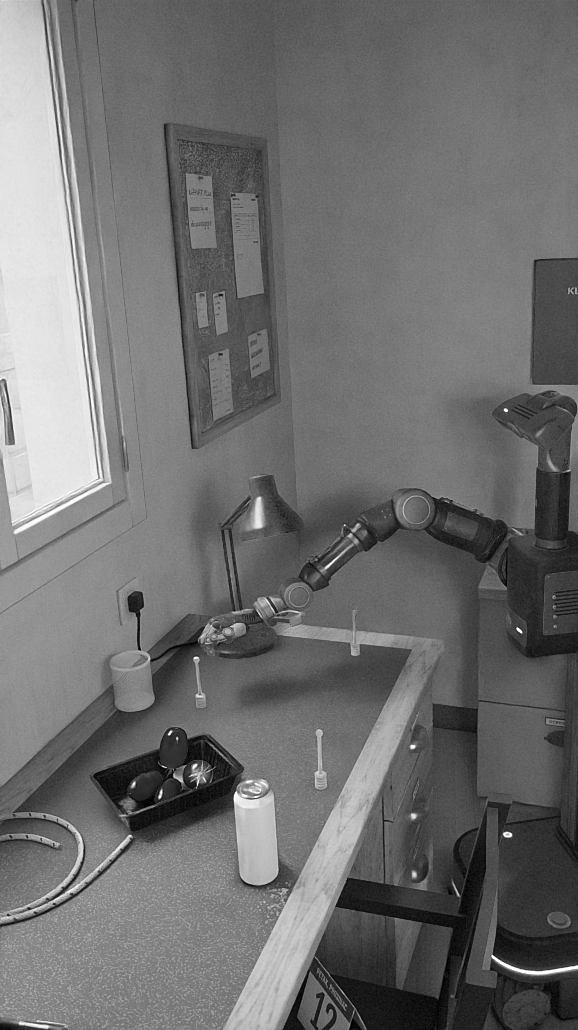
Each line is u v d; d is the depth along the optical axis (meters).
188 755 1.659
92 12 1.780
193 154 2.192
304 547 3.120
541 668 2.447
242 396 2.557
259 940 1.257
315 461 3.010
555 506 1.783
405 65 2.556
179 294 2.180
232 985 1.185
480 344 2.719
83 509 1.865
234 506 2.578
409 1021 1.472
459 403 2.793
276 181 2.738
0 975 1.221
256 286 2.600
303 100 2.676
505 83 2.486
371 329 2.814
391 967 1.926
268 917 1.297
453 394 2.791
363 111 2.630
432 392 2.810
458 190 2.609
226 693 1.919
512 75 2.475
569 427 1.664
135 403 2.023
